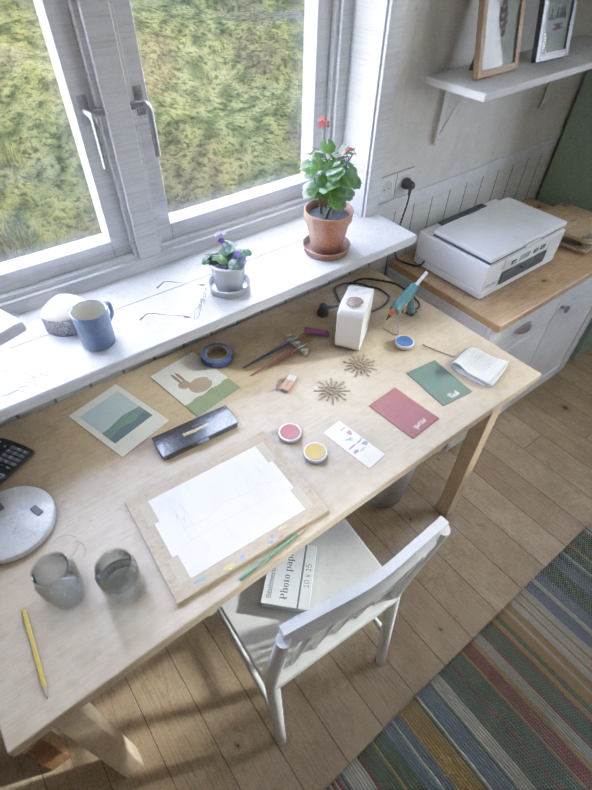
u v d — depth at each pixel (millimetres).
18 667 880
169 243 1418
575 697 1535
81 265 1317
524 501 2010
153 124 1168
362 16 1324
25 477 1148
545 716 1499
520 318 1645
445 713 1497
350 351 1470
